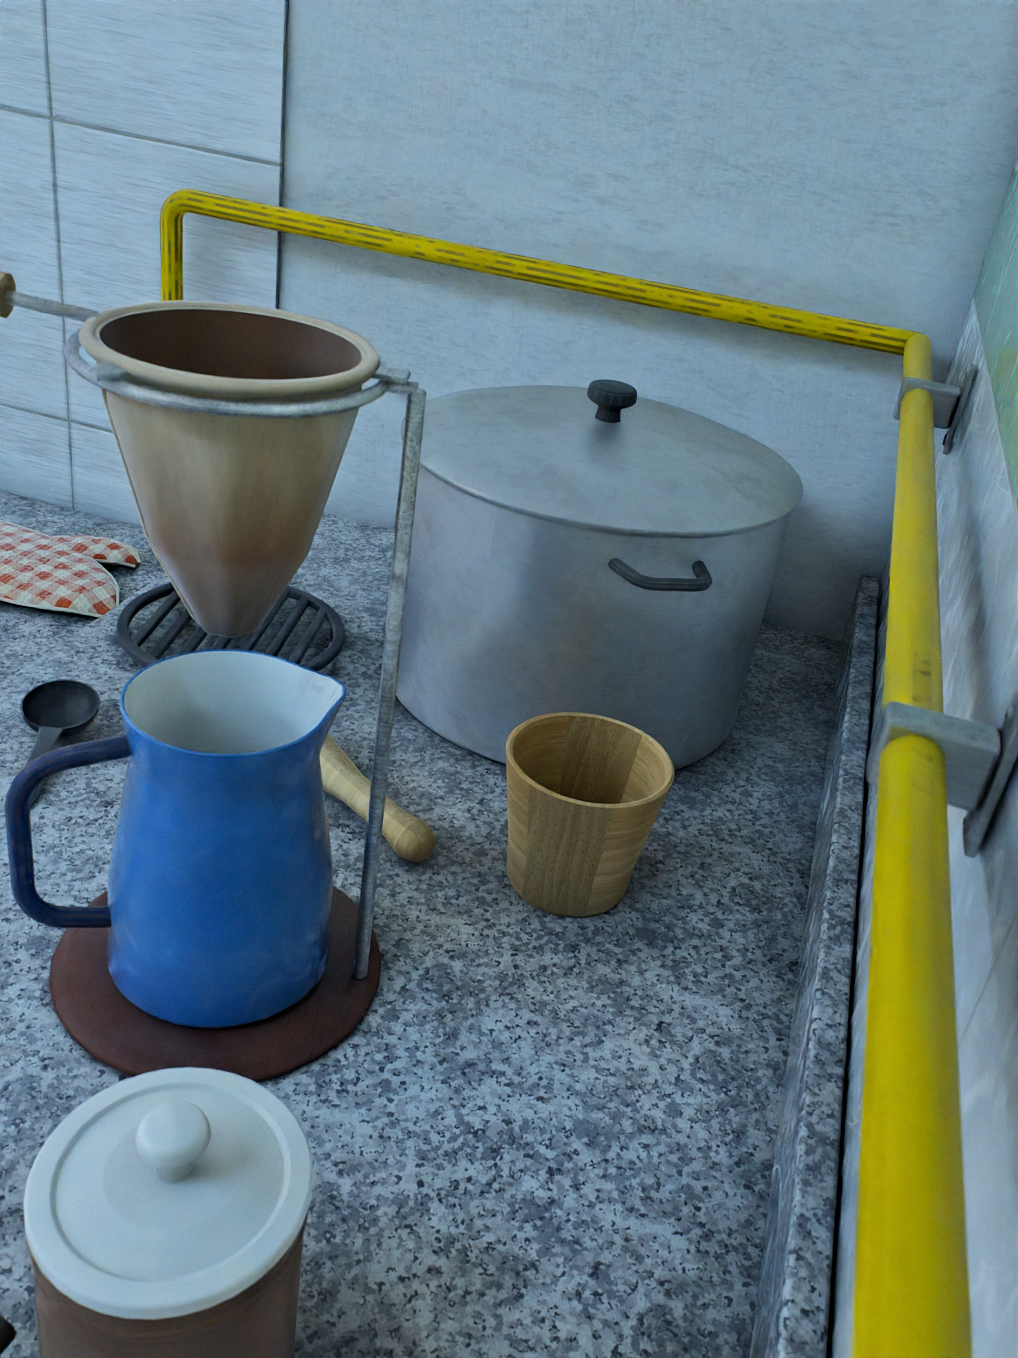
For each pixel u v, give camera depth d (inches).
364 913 25.28
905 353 37.87
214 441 18.43
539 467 31.86
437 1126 23.51
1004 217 36.59
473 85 41.55
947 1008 11.62
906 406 31.54
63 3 44.17
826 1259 18.99
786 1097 24.36
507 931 28.64
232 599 20.89
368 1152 22.79
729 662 34.75
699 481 32.43
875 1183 9.83
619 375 44.46
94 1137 16.76
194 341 21.57
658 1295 21.09
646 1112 24.51
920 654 18.22
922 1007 11.46
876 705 34.62
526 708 33.56
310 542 20.89
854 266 40.55
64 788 31.15
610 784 30.88
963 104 37.67
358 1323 19.94
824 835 30.98
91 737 33.27
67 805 30.56
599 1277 21.23
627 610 31.87
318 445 19.29
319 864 24.36
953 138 38.14
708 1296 21.21
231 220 44.05
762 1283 20.93
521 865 29.22
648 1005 27.14
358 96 42.83
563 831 27.68
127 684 23.12
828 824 30.70
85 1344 15.49
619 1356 20.06
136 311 20.58
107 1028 24.14
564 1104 24.40
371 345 20.55
